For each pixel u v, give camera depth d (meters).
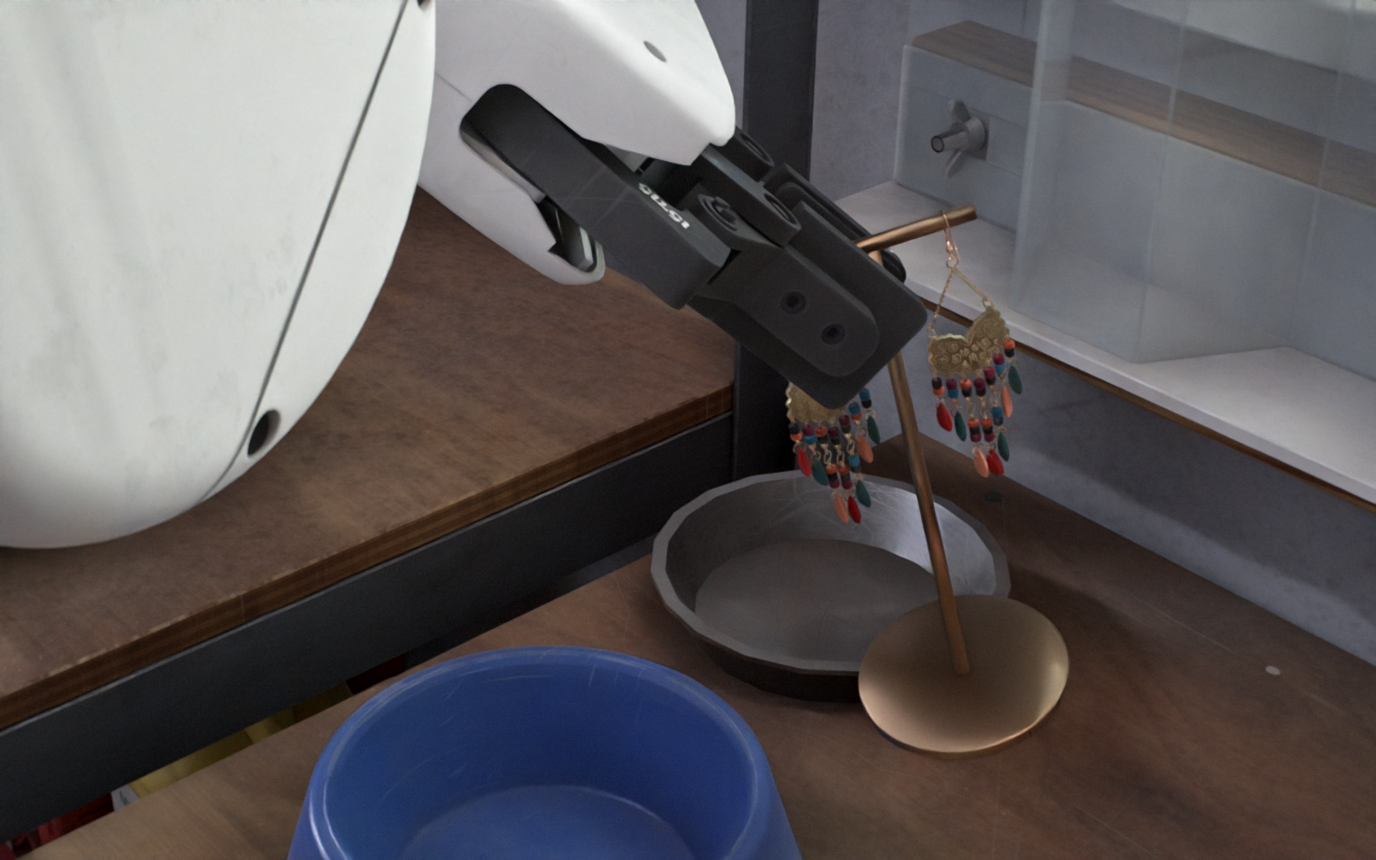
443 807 0.618
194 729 0.674
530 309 0.849
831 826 0.629
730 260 0.409
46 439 0.198
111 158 0.196
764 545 0.762
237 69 0.210
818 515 0.766
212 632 0.663
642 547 1.037
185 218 0.209
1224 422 0.605
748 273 0.419
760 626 0.716
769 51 0.732
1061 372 0.779
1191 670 0.703
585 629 0.718
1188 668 0.704
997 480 0.811
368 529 0.699
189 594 0.663
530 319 0.841
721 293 0.418
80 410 0.201
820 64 0.823
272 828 0.624
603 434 0.759
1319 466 0.584
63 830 0.960
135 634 0.644
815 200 0.447
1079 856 0.619
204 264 0.213
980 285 0.682
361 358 0.808
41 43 0.184
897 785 0.647
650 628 0.719
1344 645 0.719
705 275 0.380
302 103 0.222
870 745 0.664
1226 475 0.734
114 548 0.686
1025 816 0.635
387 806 0.599
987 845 0.623
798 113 0.756
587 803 0.625
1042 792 0.645
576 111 0.368
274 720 0.870
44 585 0.666
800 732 0.669
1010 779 0.650
